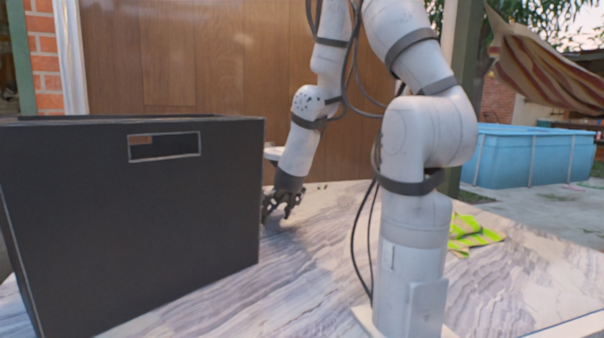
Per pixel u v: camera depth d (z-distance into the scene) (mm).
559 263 698
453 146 384
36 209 375
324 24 626
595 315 526
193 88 1114
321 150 1331
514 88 1978
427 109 377
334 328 478
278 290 572
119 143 433
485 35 7196
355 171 1408
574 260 713
